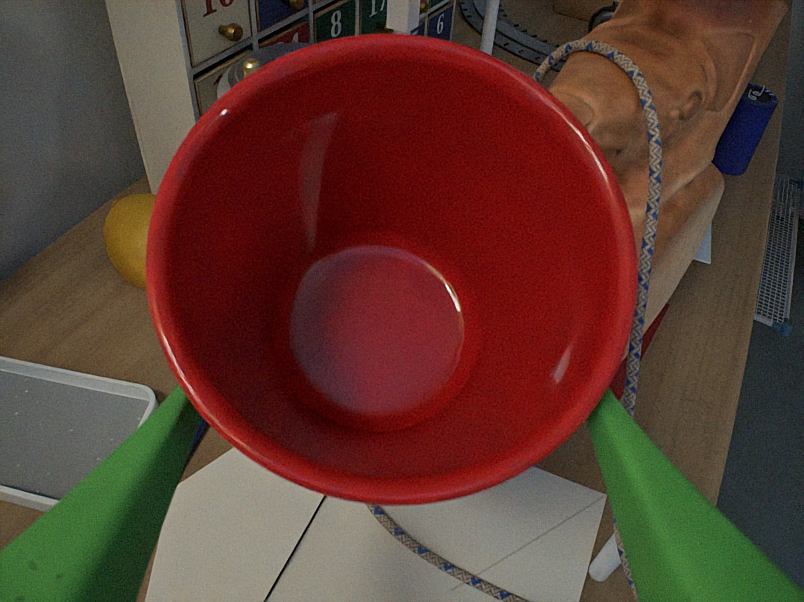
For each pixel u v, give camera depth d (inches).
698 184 10.59
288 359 7.72
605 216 5.11
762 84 23.01
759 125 17.03
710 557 3.35
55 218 15.39
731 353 13.47
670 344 13.57
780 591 3.09
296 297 7.95
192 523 10.07
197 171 4.94
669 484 3.94
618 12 10.35
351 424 7.54
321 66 5.22
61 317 13.21
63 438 11.16
